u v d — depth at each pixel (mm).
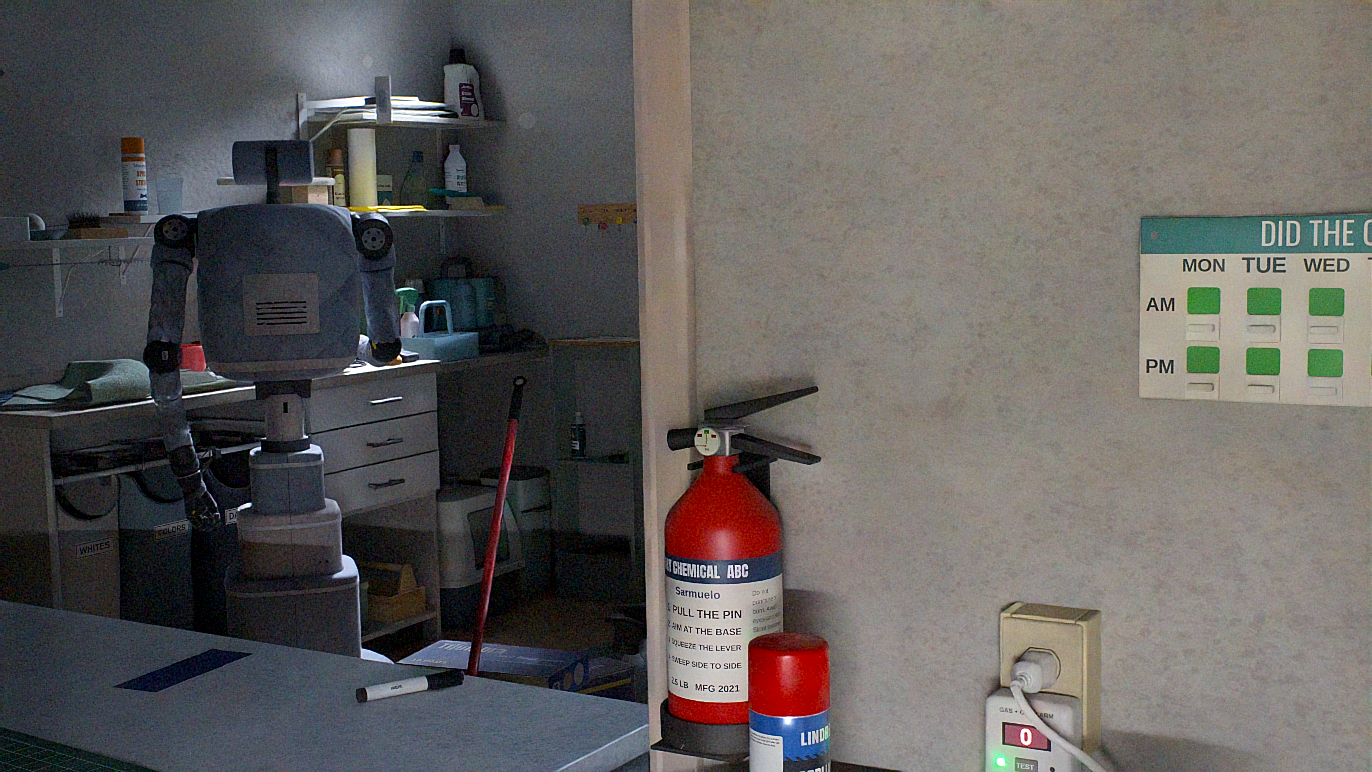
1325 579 1339
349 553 5609
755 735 1309
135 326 4964
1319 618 1344
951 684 1509
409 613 5363
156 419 5047
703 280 1593
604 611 5812
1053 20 1401
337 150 5573
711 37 1562
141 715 1951
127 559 4490
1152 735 1422
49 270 4688
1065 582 1446
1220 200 1349
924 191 1473
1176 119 1359
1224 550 1376
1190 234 1354
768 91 1538
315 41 5590
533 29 6040
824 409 1544
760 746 1305
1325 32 1297
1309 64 1305
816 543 1562
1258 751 1379
